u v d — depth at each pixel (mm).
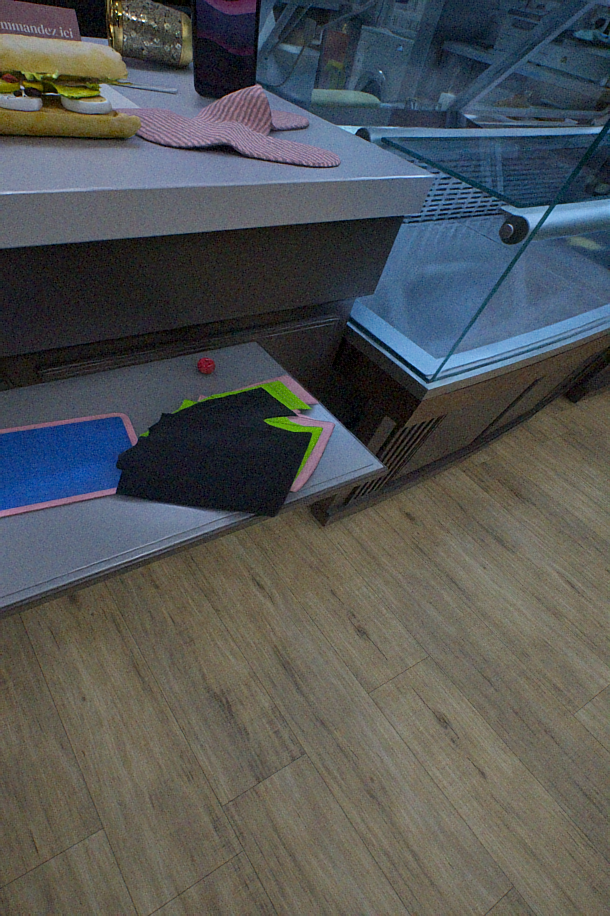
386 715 994
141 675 978
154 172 390
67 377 555
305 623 1104
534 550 1346
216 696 971
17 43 369
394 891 805
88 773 854
